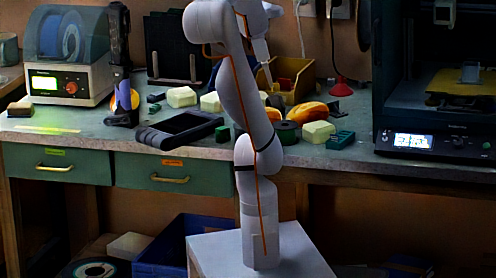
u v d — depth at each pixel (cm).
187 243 360.2
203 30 304.8
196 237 361.2
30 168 390.5
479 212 417.6
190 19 305.2
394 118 358.0
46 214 469.2
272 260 342.1
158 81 416.5
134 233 449.9
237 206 375.2
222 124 379.5
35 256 449.7
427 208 422.7
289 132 366.9
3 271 436.3
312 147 365.3
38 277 479.5
